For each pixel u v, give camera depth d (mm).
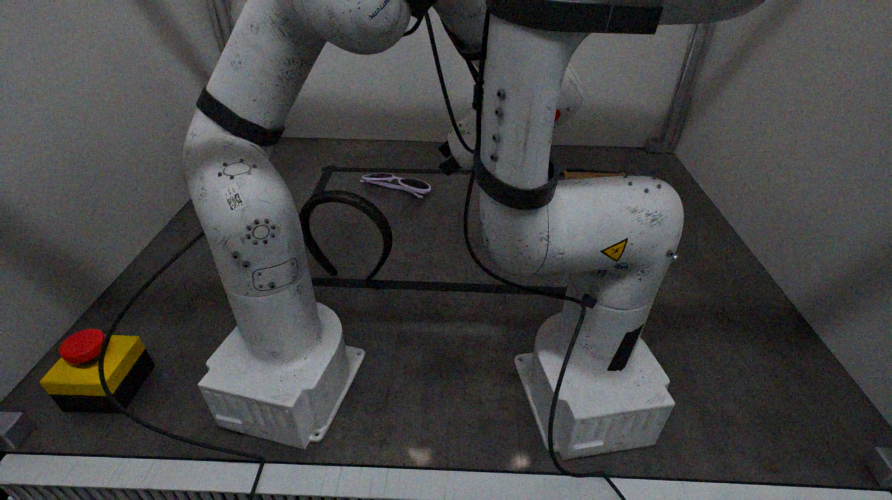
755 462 492
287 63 460
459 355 599
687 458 494
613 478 478
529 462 487
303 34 443
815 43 659
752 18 805
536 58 274
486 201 359
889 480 467
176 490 464
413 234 810
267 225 391
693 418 532
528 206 332
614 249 374
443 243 791
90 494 483
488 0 299
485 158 343
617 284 411
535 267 374
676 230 385
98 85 660
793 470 486
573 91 506
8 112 532
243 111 460
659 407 458
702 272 740
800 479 478
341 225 829
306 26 412
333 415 522
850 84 598
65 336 615
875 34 565
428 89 1043
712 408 543
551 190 337
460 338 622
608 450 493
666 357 602
